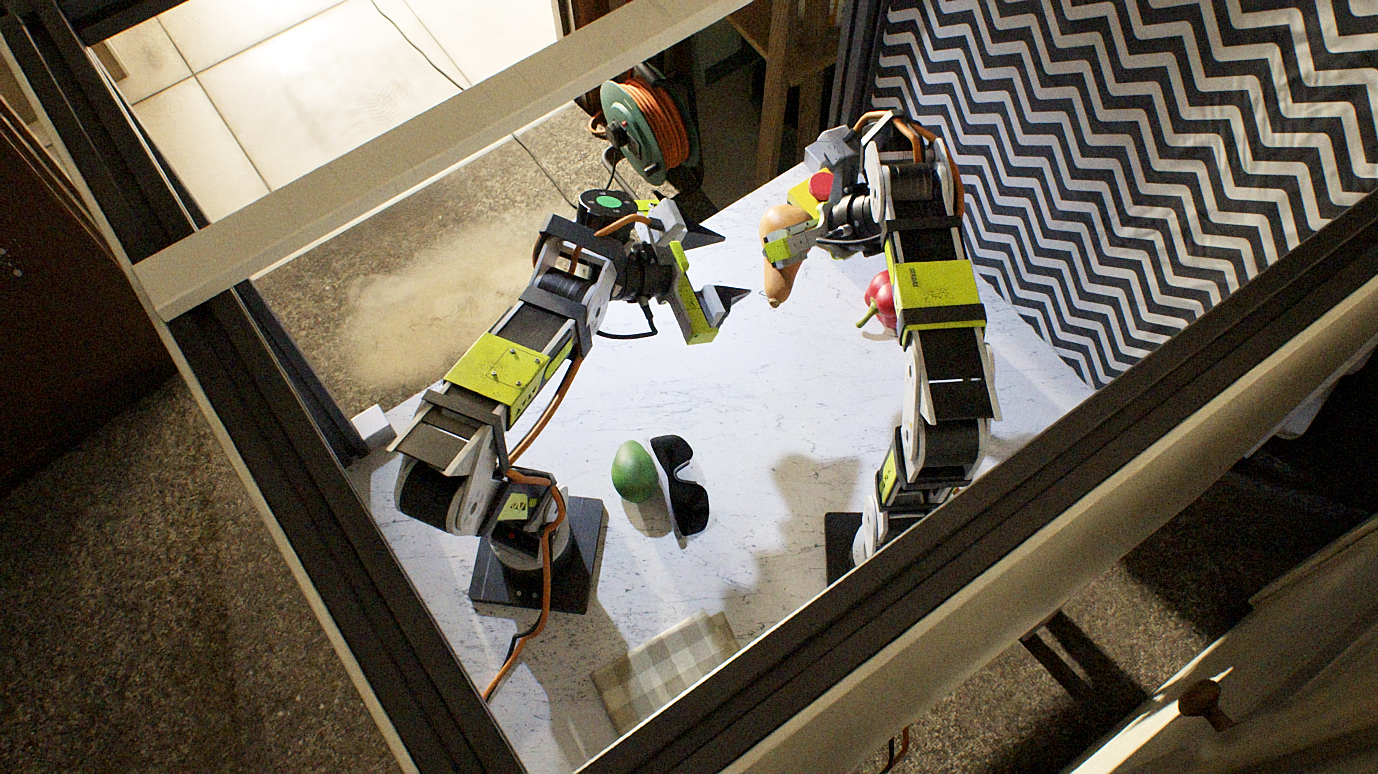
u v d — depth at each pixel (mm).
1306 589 1700
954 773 1908
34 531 2134
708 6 714
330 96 2607
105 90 712
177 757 1942
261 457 595
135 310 2079
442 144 668
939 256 1013
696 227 1267
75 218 1848
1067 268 1349
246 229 642
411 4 2733
